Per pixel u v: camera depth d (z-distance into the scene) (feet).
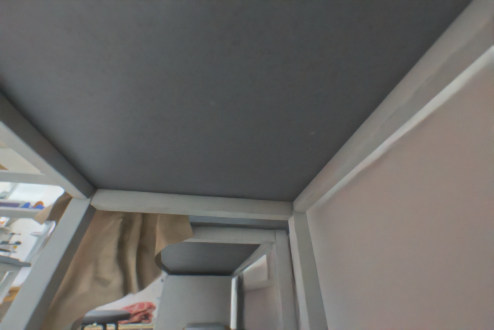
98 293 1.295
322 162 1.250
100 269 1.380
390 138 1.101
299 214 1.682
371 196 1.193
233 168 1.300
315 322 1.252
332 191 1.599
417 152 0.942
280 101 0.863
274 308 2.646
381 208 1.113
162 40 0.658
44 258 1.200
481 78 0.732
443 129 0.841
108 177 1.384
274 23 0.620
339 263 1.422
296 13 0.598
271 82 0.788
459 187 0.765
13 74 0.753
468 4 0.583
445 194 0.809
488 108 0.704
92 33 0.639
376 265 1.107
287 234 2.258
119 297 1.328
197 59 0.711
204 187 1.516
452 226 0.774
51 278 1.157
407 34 0.648
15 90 0.810
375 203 1.158
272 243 2.053
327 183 1.272
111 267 1.389
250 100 0.858
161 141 1.075
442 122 0.848
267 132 1.023
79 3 0.575
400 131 1.044
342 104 0.879
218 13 0.597
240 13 0.597
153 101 0.859
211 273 5.473
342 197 1.465
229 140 1.072
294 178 1.412
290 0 0.572
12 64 0.721
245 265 3.607
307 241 1.554
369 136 0.916
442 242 0.802
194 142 1.083
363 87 0.809
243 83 0.790
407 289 0.922
